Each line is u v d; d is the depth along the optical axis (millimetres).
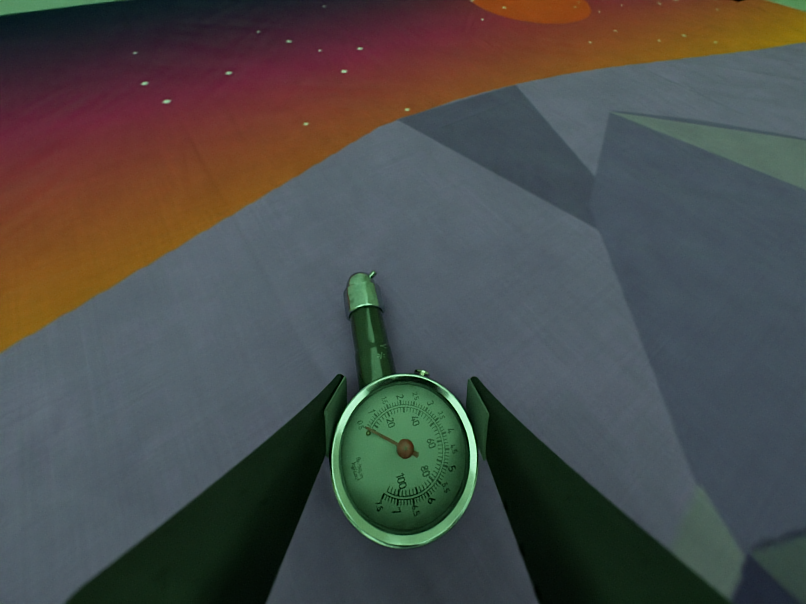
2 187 175
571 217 186
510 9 384
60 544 95
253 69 266
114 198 175
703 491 112
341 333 138
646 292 159
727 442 121
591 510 52
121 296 142
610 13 396
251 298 145
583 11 394
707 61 327
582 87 280
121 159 194
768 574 100
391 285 153
